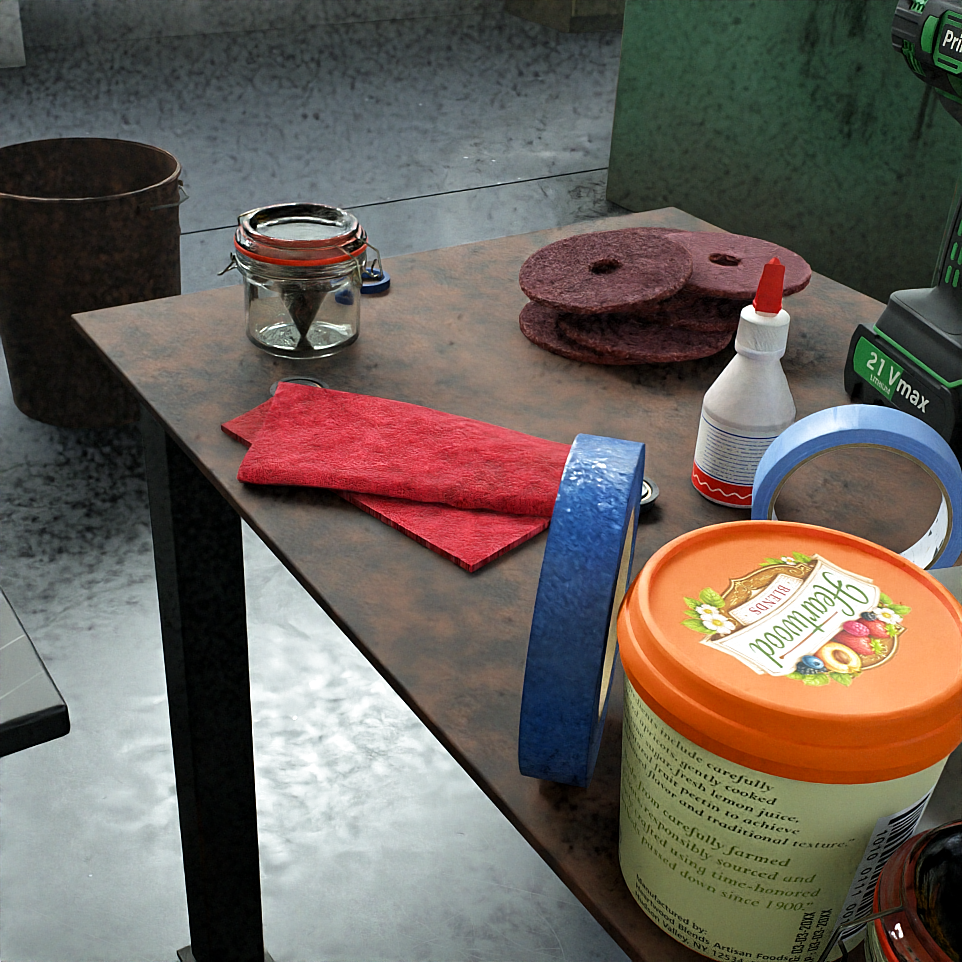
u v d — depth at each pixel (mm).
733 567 424
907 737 362
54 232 1795
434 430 690
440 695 531
